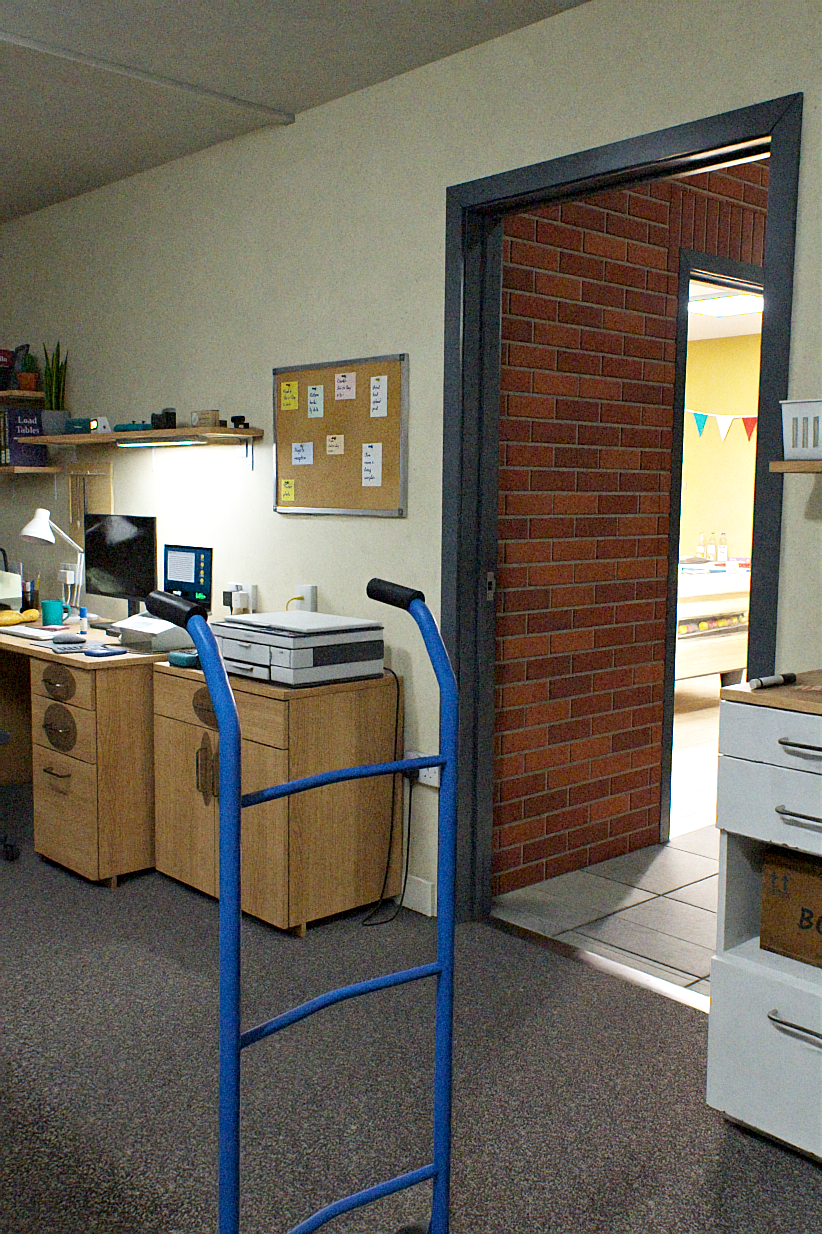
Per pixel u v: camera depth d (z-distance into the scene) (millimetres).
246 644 3402
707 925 3481
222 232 4112
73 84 3524
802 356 2539
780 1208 2124
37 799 3963
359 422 3618
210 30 3096
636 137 2800
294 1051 2679
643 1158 2271
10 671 4993
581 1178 2203
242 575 4163
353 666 3409
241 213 4021
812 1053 2191
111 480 4787
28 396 5005
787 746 2184
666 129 2737
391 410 3506
